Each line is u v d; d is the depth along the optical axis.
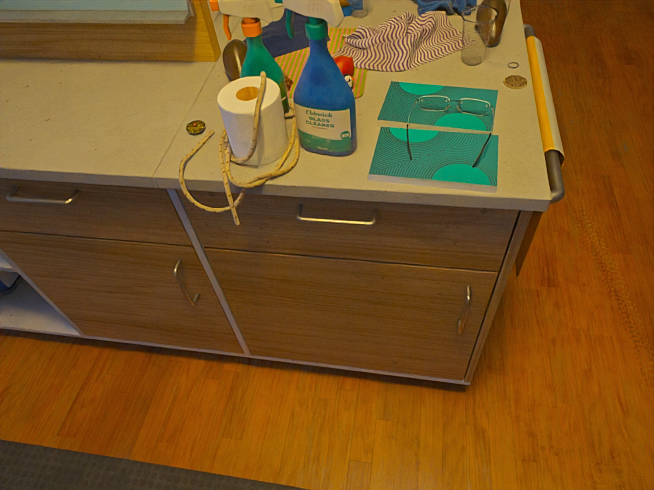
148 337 1.494
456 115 0.867
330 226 0.930
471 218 0.848
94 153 0.913
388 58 1.005
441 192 0.771
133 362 1.612
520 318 1.590
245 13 0.787
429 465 1.332
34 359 1.653
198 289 1.209
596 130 2.138
